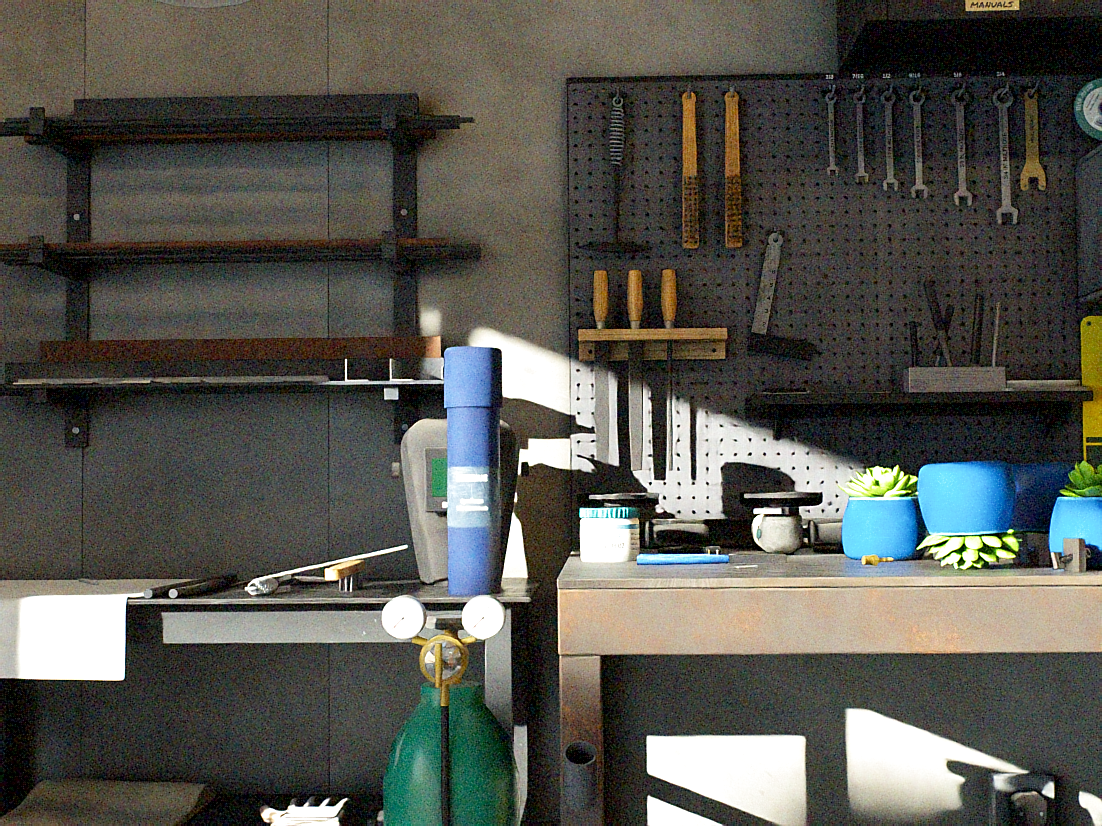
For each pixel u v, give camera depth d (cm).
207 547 281.0
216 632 229.3
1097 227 264.7
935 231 277.4
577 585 181.9
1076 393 262.6
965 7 248.0
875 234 277.7
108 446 282.4
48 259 265.4
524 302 281.2
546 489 279.5
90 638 225.9
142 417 282.5
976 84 278.4
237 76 284.9
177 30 285.7
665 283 273.6
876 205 278.0
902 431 275.9
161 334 283.1
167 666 280.2
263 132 278.2
